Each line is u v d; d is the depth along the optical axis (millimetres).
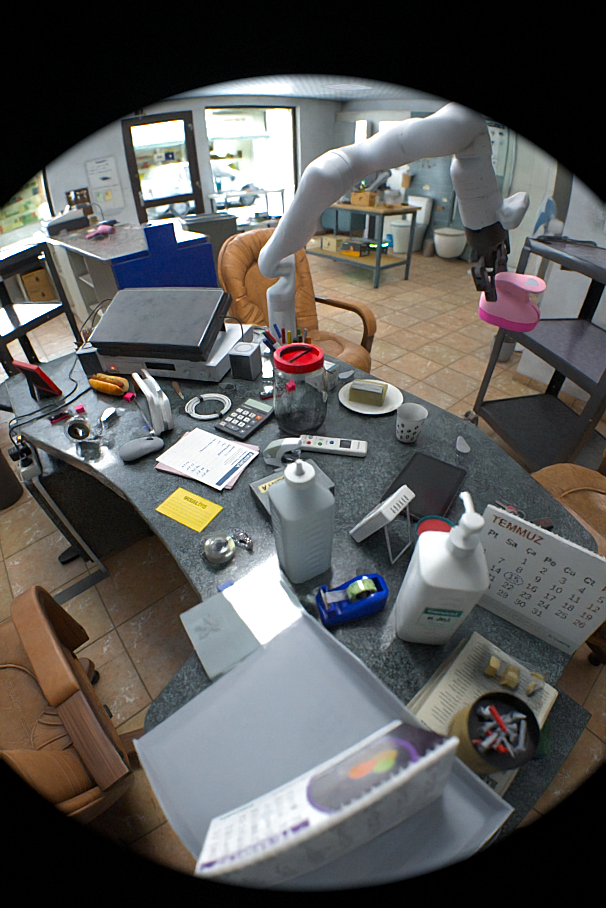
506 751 342
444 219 5067
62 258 2803
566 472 1197
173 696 501
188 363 1096
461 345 2944
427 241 5233
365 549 678
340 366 1192
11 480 1720
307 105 4891
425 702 450
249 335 1294
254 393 1083
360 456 863
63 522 1216
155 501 778
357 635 564
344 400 1027
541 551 489
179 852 811
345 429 946
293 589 623
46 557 1529
